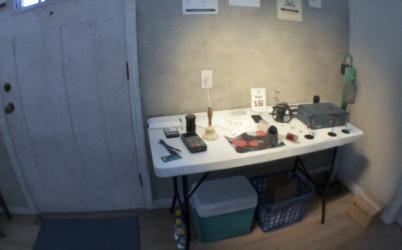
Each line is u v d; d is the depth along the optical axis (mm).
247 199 1439
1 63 1241
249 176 1946
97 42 1379
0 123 1353
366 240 1272
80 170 1628
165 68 1519
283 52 1643
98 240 1493
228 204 1419
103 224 1647
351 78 1517
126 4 1323
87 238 1498
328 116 1316
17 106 1370
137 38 1419
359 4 1479
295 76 1728
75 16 1283
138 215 1780
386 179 1425
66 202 1691
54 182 1615
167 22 1422
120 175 1706
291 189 1597
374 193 1551
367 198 1495
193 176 1830
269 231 1567
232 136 1293
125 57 1445
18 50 1253
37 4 1177
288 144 1186
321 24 1627
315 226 1538
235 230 1525
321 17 1607
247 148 1167
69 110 1476
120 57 1438
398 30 1157
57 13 1245
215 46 1535
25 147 1475
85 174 1653
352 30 1649
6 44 1210
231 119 1518
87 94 1468
